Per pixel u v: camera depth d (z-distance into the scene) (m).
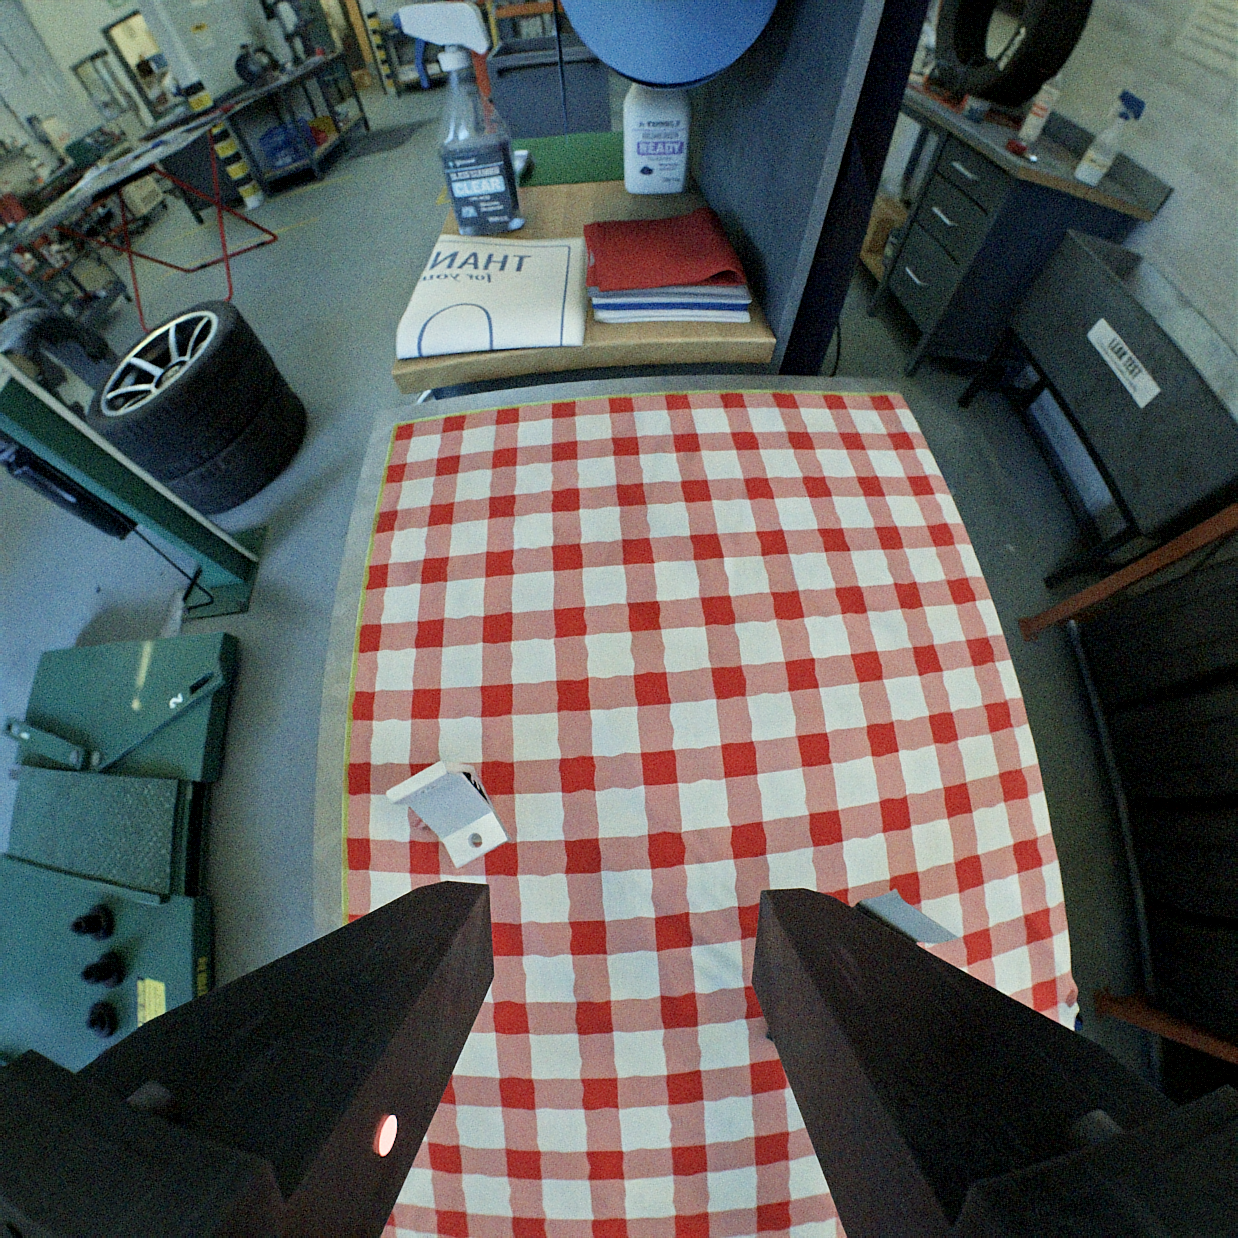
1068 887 0.932
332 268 2.133
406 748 0.275
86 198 1.239
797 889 0.090
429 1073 0.053
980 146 0.885
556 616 0.304
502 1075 0.203
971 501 1.391
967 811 0.247
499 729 0.279
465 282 0.427
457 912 0.080
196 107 1.964
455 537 0.329
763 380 0.382
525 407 0.374
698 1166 0.180
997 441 1.497
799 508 0.330
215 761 1.095
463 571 0.319
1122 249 0.872
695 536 0.323
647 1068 0.204
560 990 0.223
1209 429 0.653
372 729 0.280
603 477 0.343
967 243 1.113
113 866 0.902
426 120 3.413
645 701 0.283
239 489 1.417
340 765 0.273
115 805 0.966
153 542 1.456
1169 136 0.660
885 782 0.258
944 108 0.999
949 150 1.032
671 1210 0.169
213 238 2.661
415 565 0.322
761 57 0.278
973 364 1.669
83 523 1.537
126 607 1.352
